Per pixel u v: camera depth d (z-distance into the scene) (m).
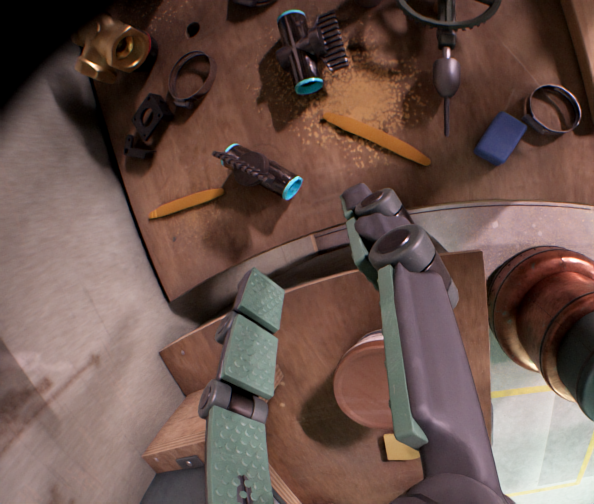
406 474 0.455
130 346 0.210
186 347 0.261
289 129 0.147
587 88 0.112
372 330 0.283
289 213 0.218
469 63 0.110
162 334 0.263
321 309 0.260
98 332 0.159
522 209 0.782
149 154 0.106
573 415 1.514
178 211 0.175
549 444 1.674
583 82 0.109
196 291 0.321
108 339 0.175
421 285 0.058
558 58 0.093
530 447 1.682
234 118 0.119
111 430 0.186
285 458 0.414
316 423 0.368
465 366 0.053
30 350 0.079
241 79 0.087
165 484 0.224
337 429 0.379
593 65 0.085
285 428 0.370
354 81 0.119
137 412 0.227
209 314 0.360
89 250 0.118
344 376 0.253
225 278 0.391
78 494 0.135
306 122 0.146
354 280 0.243
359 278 0.242
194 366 0.282
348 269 0.315
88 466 0.152
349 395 0.269
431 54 0.102
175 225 0.186
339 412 0.358
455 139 0.177
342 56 0.088
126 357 0.205
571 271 0.781
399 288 0.053
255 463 0.086
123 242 0.161
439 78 0.114
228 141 0.137
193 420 0.247
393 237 0.058
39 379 0.093
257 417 0.097
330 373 0.316
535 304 0.780
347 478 0.455
